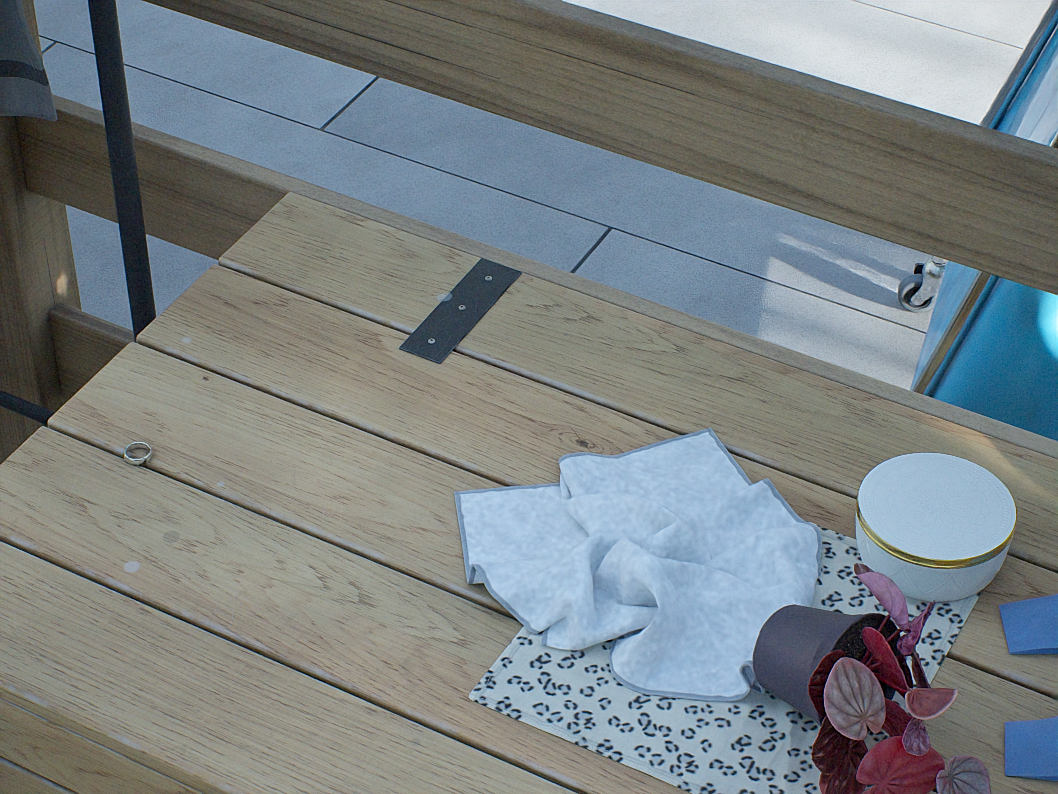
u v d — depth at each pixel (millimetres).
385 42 2011
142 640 1678
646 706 1632
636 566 1654
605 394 1881
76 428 1847
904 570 1685
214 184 2231
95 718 1623
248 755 1599
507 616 1707
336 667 1659
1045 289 1817
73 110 2281
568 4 1908
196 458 1822
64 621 1691
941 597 1698
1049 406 2173
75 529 1762
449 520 1772
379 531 1762
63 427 1850
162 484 1800
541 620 1680
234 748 1603
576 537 1755
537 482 1804
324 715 1626
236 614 1698
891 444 1838
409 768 1591
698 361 1912
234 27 2092
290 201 2074
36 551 1748
